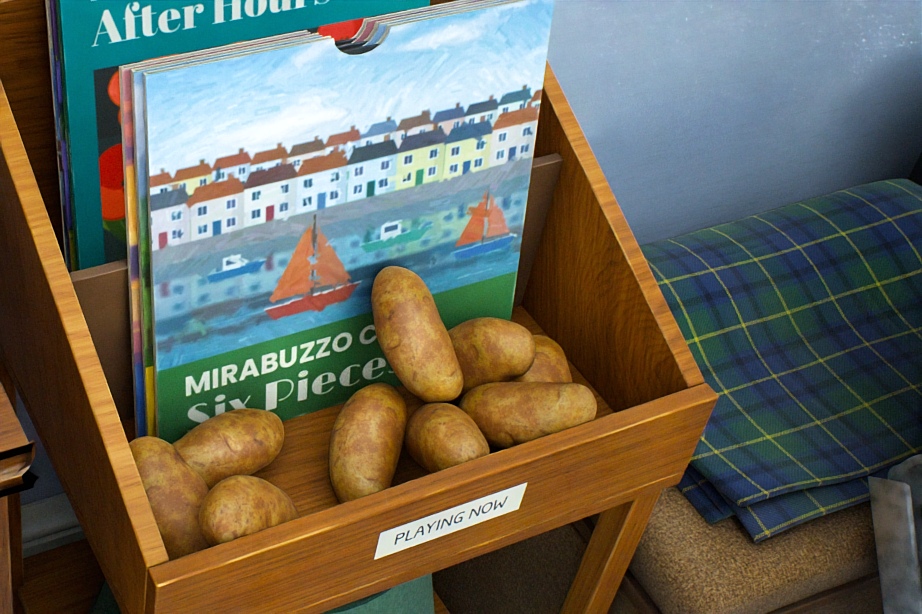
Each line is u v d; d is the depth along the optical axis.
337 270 1.023
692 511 1.201
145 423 1.033
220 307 0.992
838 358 1.318
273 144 0.939
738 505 1.162
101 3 0.996
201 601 0.889
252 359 1.031
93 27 1.002
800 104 1.596
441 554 0.987
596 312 1.099
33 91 1.066
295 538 0.890
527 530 1.020
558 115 1.086
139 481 0.886
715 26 1.438
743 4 1.435
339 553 0.924
